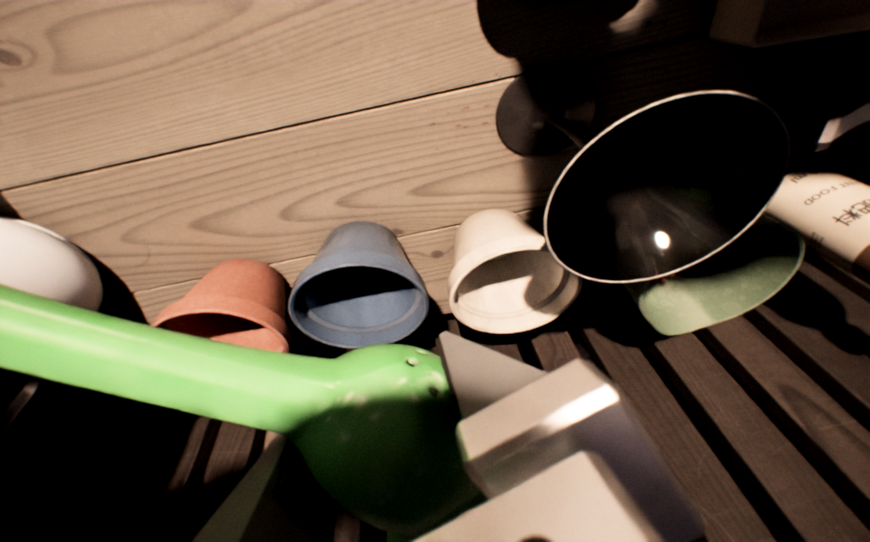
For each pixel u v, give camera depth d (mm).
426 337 511
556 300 358
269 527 83
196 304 307
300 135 317
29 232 323
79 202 334
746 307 319
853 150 383
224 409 98
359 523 351
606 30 290
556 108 309
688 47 304
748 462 330
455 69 297
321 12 264
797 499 305
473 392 81
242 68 281
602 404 57
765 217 267
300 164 333
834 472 322
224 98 293
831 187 338
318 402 102
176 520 389
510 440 58
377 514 94
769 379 383
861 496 303
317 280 359
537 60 299
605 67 307
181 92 287
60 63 268
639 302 298
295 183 344
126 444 465
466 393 82
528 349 2424
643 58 306
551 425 57
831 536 284
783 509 301
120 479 429
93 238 358
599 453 59
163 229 360
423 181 356
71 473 446
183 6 255
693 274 360
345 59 284
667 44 302
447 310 472
